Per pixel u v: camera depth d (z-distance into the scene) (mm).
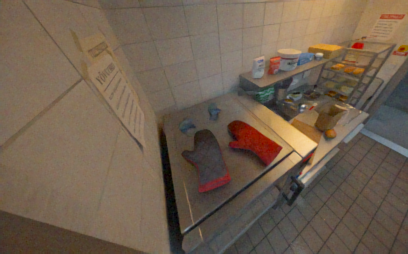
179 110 925
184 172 515
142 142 415
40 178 132
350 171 1603
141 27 604
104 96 302
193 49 773
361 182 1496
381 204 1321
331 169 1638
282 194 706
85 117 224
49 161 146
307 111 1358
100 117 265
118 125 326
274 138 623
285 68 1042
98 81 299
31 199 120
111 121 300
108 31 501
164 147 772
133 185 298
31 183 124
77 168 176
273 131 662
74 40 266
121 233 213
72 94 213
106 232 186
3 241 96
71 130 187
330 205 1343
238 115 782
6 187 108
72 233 142
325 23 1338
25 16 179
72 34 266
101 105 283
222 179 449
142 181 349
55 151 156
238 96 962
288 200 679
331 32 1480
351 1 1392
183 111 853
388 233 1153
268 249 1123
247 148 561
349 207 1319
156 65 711
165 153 742
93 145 219
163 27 647
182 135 679
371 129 2114
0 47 138
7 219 101
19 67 149
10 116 126
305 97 1558
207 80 927
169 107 874
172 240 409
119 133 317
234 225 684
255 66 900
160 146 683
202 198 437
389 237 1133
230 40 871
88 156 201
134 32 599
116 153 276
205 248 408
